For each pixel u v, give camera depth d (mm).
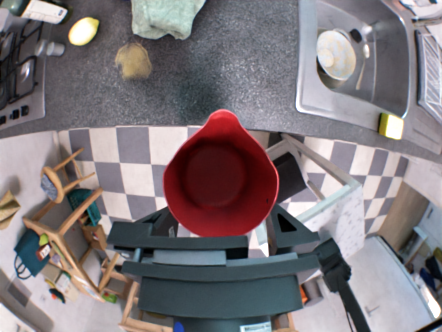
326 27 366
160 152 1285
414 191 1620
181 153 161
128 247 92
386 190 1543
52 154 1098
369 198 1563
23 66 190
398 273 1130
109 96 293
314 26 246
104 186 1386
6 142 512
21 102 246
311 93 305
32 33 151
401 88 313
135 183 1382
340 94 304
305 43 263
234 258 91
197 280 69
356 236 548
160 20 195
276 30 257
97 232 1475
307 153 797
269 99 313
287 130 338
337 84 427
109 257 1809
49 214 1031
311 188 1098
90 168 1310
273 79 297
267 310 58
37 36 174
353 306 278
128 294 1720
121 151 1266
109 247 1723
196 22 248
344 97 306
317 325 1406
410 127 328
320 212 482
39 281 664
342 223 507
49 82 253
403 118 318
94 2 190
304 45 264
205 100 311
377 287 1098
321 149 1315
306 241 103
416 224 2029
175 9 196
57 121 298
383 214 1707
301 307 57
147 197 1439
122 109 307
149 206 1476
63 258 748
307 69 286
